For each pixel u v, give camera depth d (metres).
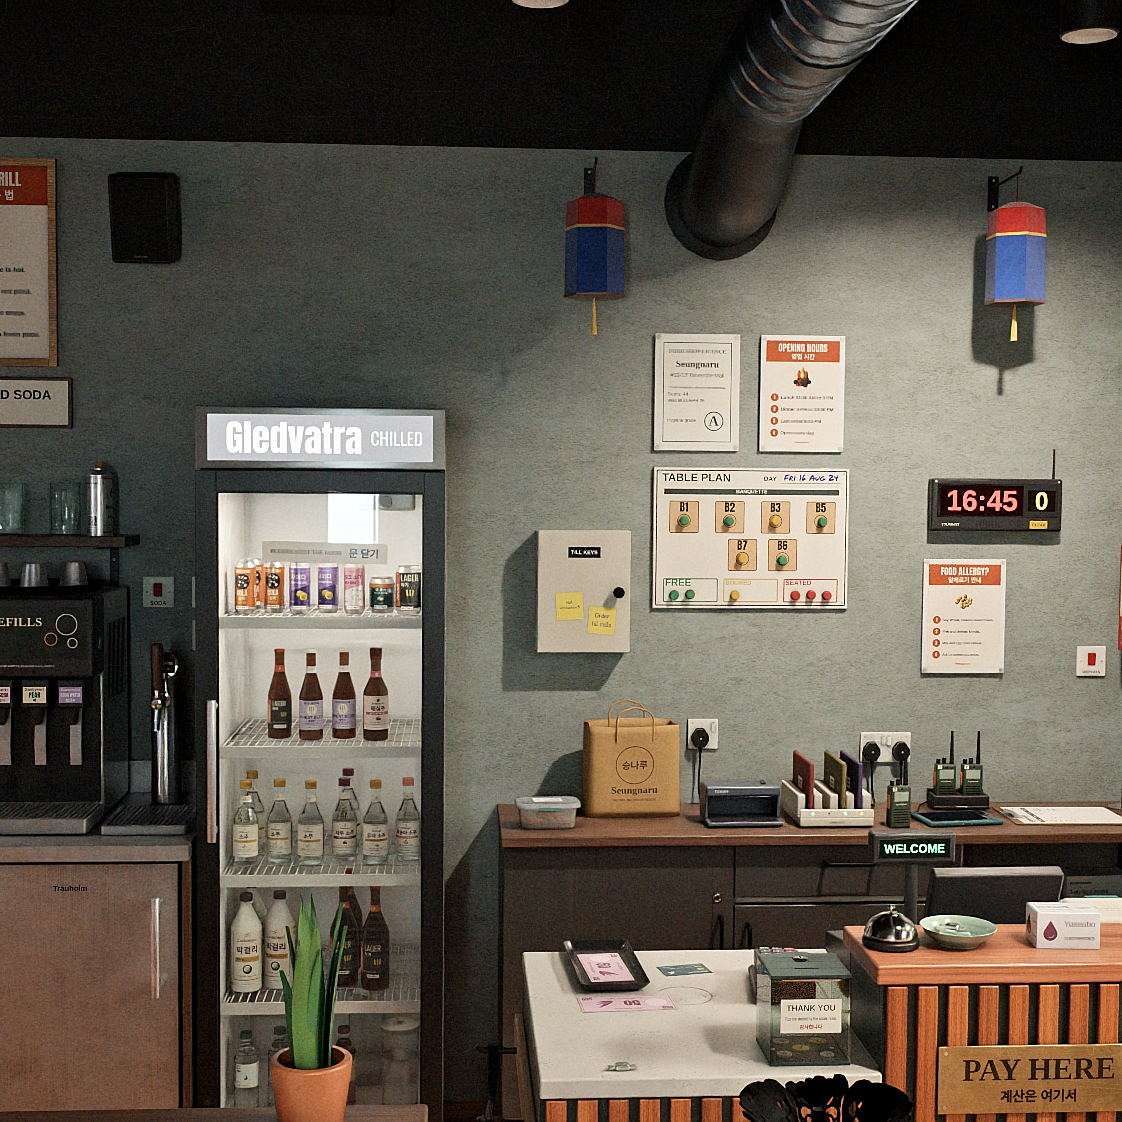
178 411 4.389
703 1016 2.547
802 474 4.500
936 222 4.498
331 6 4.279
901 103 4.473
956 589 4.547
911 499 4.537
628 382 4.466
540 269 4.433
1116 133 4.518
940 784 4.487
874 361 4.508
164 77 4.337
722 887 4.156
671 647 4.515
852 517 4.529
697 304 4.466
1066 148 4.511
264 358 4.396
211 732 3.760
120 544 4.200
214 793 3.772
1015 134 4.499
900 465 4.529
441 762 3.861
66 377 4.351
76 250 4.347
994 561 4.550
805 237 4.476
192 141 4.352
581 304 4.445
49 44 4.313
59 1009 3.818
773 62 3.266
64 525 4.386
